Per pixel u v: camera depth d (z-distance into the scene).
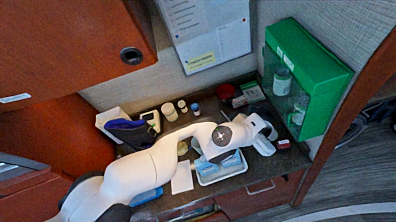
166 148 0.596
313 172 1.025
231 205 1.230
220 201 1.109
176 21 0.889
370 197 1.593
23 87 0.625
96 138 1.078
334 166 1.737
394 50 0.451
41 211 0.969
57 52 0.565
